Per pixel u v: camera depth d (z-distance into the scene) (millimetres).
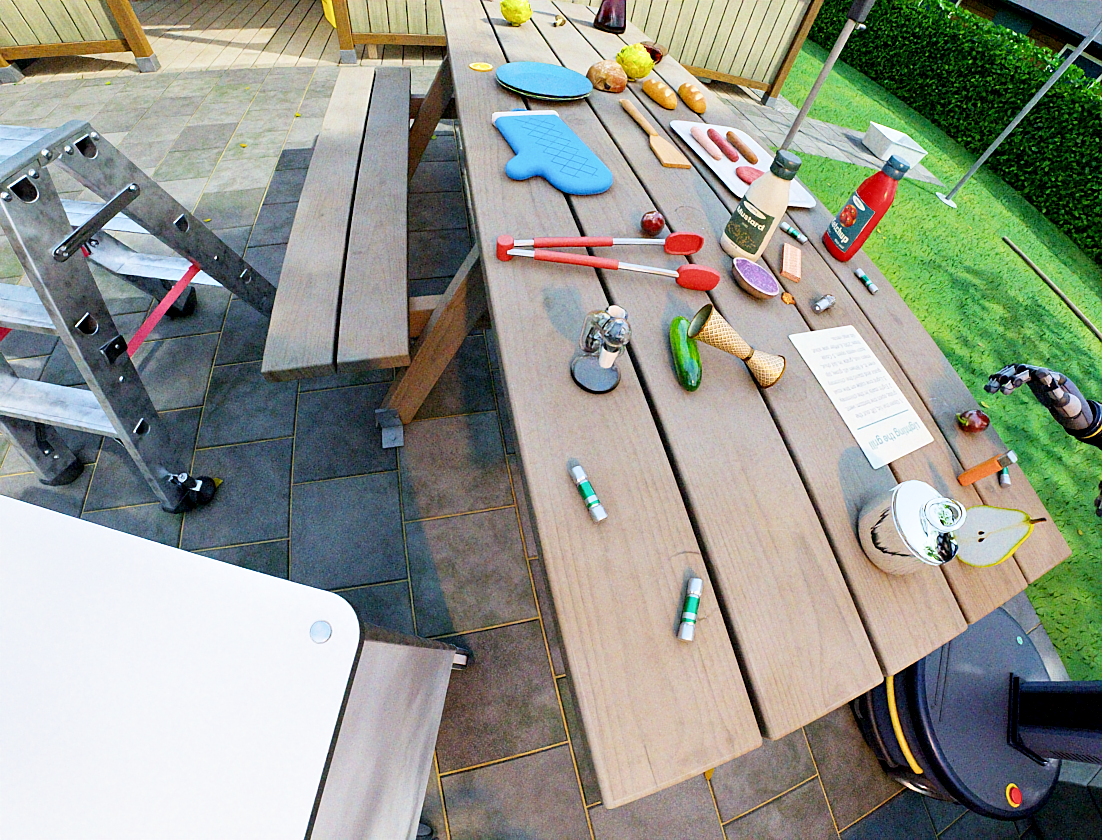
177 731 149
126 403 716
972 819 877
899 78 5532
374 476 1098
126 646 160
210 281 972
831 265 685
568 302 505
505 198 597
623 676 314
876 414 512
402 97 1345
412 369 993
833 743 944
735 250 606
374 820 332
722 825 821
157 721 149
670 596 353
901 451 488
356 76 1400
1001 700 811
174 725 150
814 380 522
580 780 831
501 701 889
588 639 324
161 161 1632
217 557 907
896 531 362
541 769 829
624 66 939
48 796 125
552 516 372
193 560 186
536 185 629
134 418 740
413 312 896
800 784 887
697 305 547
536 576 1053
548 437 410
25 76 1880
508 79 818
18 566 163
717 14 2707
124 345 688
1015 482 511
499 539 1083
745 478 427
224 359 1179
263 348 1225
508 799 786
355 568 972
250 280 1041
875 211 603
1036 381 507
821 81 1593
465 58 900
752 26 2818
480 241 542
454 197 1776
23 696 139
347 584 949
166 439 836
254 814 141
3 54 1725
